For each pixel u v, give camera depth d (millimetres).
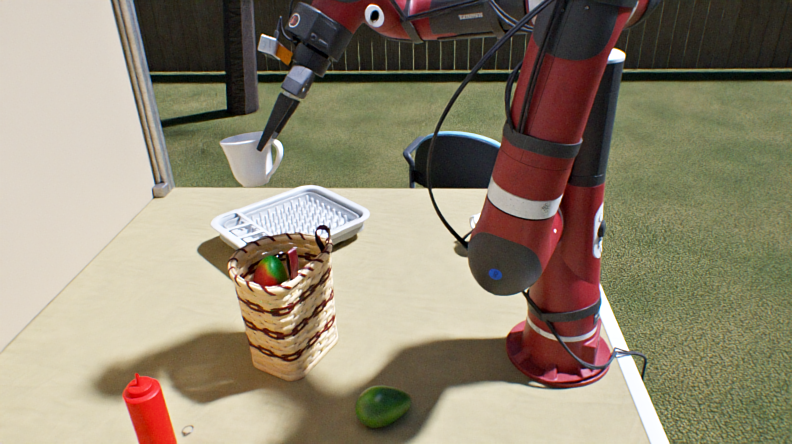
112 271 1512
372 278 1451
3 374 1178
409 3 1006
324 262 1135
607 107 914
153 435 922
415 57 6110
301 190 1767
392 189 1913
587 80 720
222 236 1572
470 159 2144
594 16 686
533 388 1105
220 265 1524
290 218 1662
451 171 2217
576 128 755
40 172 1360
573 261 1043
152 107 1812
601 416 1040
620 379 1120
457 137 2095
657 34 5797
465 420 1040
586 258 1039
